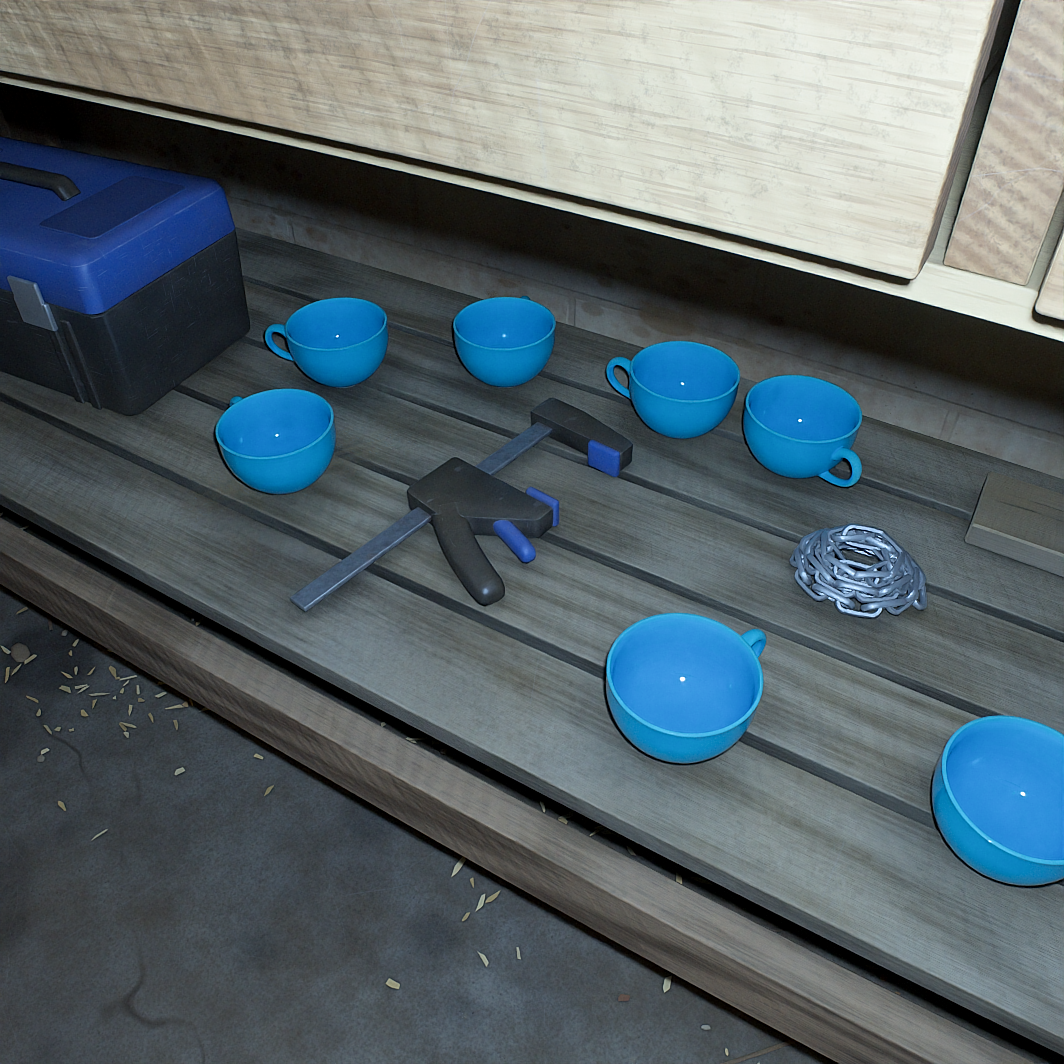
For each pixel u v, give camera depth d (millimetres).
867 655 709
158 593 1076
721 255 989
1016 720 586
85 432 925
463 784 655
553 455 888
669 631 662
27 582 842
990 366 907
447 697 683
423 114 271
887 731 658
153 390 945
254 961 768
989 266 233
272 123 304
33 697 967
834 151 217
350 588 763
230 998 745
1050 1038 512
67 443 908
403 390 968
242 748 922
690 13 215
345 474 870
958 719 665
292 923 792
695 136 233
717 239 269
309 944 779
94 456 892
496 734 660
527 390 967
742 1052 714
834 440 797
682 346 914
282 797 882
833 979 554
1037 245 224
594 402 951
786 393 879
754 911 798
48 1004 739
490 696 684
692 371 928
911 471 869
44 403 958
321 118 292
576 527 815
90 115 1384
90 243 833
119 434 918
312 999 746
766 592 758
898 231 221
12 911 796
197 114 348
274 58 287
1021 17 197
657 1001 744
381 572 788
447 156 276
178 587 765
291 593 760
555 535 810
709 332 1056
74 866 829
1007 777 607
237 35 289
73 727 940
